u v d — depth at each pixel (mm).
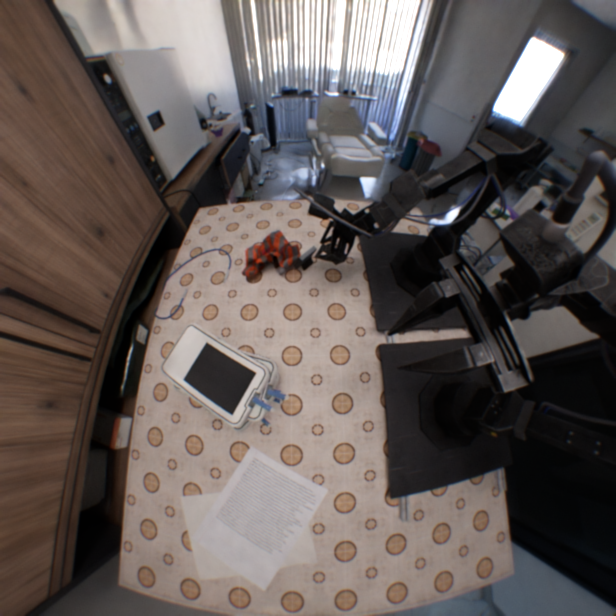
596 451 118
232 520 307
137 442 374
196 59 1169
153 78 471
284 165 2614
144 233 587
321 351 500
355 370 476
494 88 1090
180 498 321
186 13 851
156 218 644
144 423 399
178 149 748
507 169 245
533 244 73
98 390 387
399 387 428
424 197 289
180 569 241
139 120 494
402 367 186
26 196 207
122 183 447
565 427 164
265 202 784
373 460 374
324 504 330
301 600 223
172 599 205
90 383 366
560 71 1322
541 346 633
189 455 373
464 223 368
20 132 168
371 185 2351
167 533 278
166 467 354
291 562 265
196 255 653
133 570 224
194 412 423
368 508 321
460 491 316
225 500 329
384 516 309
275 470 368
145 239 596
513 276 116
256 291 580
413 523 294
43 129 203
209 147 1057
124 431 503
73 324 334
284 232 692
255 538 290
